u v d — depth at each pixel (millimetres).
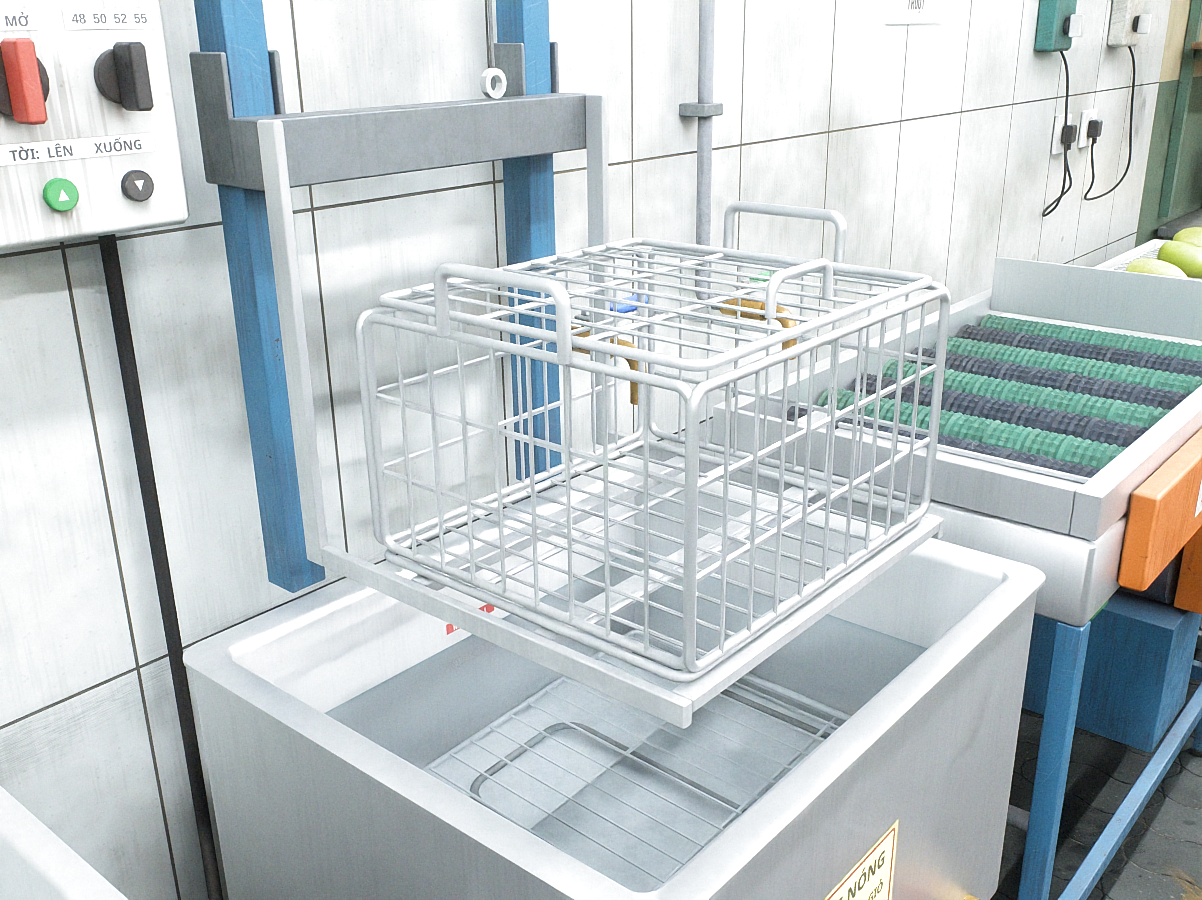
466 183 1273
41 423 968
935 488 1384
